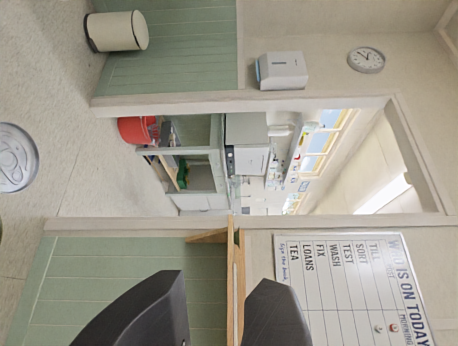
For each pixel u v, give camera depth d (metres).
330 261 1.114
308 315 1.018
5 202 1.060
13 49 1.107
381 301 1.027
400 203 2.385
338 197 3.942
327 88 1.647
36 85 1.237
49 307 1.092
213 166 2.684
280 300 0.105
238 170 2.763
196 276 1.125
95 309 1.079
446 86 1.603
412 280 1.058
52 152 1.340
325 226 1.190
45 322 1.064
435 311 1.010
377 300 1.029
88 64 1.678
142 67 1.849
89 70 1.689
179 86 1.726
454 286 1.049
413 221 1.178
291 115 2.770
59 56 1.401
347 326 0.991
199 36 1.944
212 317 1.042
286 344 0.080
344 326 0.992
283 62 1.613
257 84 1.699
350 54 1.731
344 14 1.788
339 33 1.917
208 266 1.143
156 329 0.104
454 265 1.089
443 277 1.069
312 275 1.091
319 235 1.171
